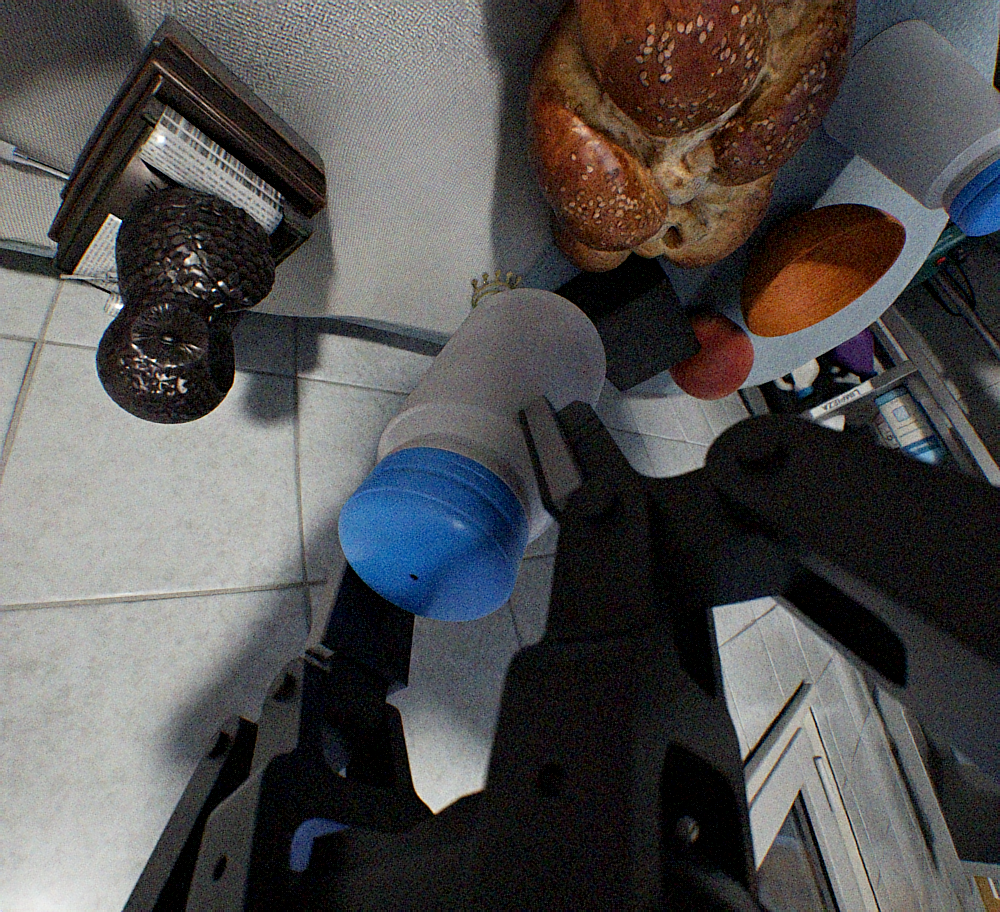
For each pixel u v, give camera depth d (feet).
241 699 0.612
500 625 0.989
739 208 0.621
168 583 0.620
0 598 0.476
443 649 0.873
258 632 0.675
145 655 0.558
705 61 0.340
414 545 0.235
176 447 0.718
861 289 0.923
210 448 0.757
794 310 1.040
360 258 0.746
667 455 1.972
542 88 0.455
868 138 0.567
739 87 0.376
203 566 0.665
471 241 0.773
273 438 0.849
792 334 1.418
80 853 0.415
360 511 0.238
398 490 0.230
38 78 0.364
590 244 0.591
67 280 0.700
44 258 0.685
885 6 0.474
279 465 0.833
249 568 0.712
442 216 0.706
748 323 0.952
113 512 0.611
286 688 0.210
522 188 0.687
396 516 0.228
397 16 0.419
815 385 4.128
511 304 0.432
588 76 0.434
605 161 0.480
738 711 1.435
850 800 1.703
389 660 0.266
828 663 2.227
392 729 0.234
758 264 0.844
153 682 0.550
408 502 0.225
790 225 0.790
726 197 0.605
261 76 0.439
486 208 0.711
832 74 0.381
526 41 0.473
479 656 0.917
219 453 0.765
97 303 0.722
